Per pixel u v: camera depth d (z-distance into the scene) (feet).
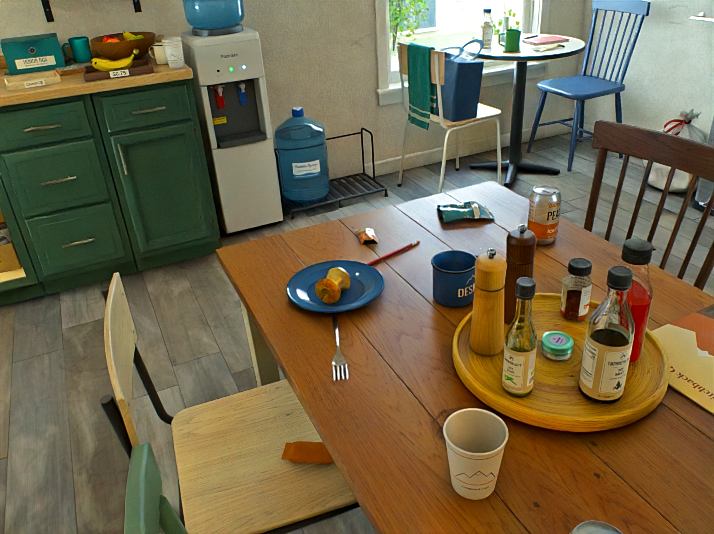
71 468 6.075
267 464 4.051
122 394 2.907
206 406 4.577
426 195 11.492
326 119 11.538
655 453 2.725
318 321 3.774
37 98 7.571
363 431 2.942
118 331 3.678
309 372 3.351
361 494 2.621
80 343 7.936
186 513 3.747
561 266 4.186
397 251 4.470
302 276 4.153
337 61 11.151
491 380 3.076
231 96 9.751
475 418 2.621
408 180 12.194
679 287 3.879
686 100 11.362
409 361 3.386
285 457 4.045
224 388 7.000
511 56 10.275
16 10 8.781
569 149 12.013
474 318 3.194
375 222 4.956
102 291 3.854
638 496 2.534
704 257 8.943
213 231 9.467
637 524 2.420
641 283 3.108
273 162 10.177
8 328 8.339
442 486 2.633
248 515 3.708
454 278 3.709
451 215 4.845
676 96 11.530
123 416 2.917
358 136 11.977
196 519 3.704
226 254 4.617
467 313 3.758
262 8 10.207
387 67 11.563
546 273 4.117
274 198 10.461
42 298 8.985
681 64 11.267
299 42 10.710
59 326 8.311
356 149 12.078
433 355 3.420
